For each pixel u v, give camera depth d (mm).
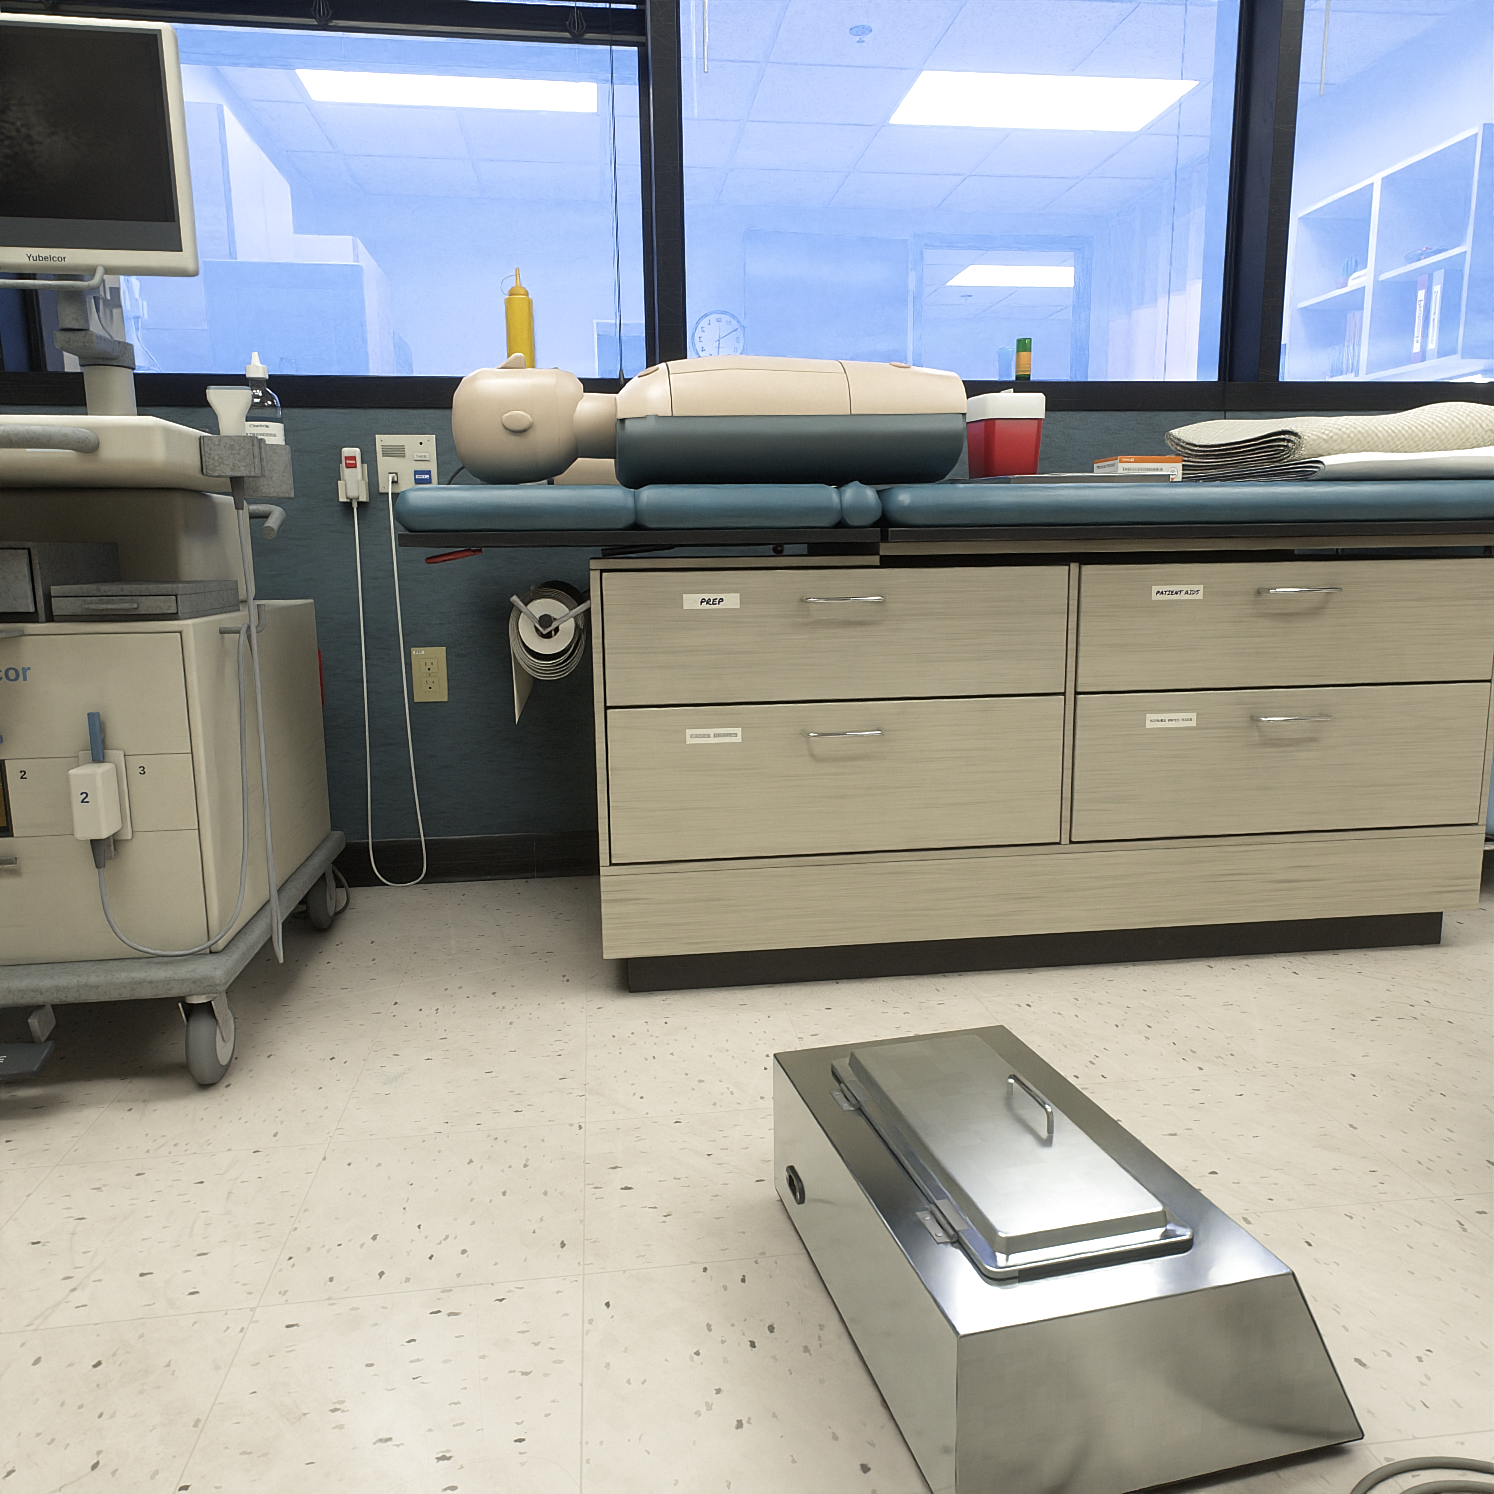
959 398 1740
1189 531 1768
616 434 1734
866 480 1823
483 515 1614
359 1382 988
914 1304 861
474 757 2440
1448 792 1940
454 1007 1791
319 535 2328
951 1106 1056
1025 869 1864
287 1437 929
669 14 2260
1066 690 1825
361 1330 1053
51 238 1666
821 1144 1071
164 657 1455
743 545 2220
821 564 1740
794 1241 1177
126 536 1687
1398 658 1889
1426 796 1936
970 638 1786
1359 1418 936
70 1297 1108
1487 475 1852
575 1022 1728
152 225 1680
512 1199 1259
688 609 1720
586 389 2349
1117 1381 827
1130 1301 820
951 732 1806
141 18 2172
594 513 1634
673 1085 1521
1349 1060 1574
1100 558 2406
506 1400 964
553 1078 1546
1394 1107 1444
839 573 1742
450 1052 1630
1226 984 1848
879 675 1776
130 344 1861
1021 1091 1084
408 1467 896
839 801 1799
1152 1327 828
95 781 1408
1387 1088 1494
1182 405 2523
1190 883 1907
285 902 1769
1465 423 1911
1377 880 1953
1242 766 1882
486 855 2474
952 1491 809
